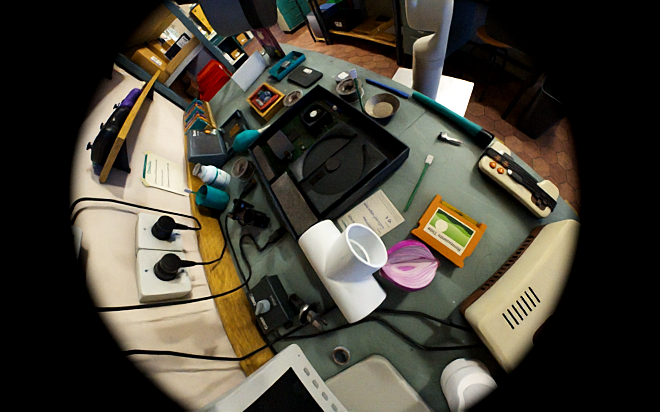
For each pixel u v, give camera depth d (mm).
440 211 226
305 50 542
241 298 309
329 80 429
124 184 259
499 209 205
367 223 279
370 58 1652
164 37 1263
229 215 344
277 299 263
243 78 567
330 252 215
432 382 165
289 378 143
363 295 191
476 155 239
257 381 118
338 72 427
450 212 220
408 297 222
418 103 308
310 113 369
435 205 231
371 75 378
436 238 218
